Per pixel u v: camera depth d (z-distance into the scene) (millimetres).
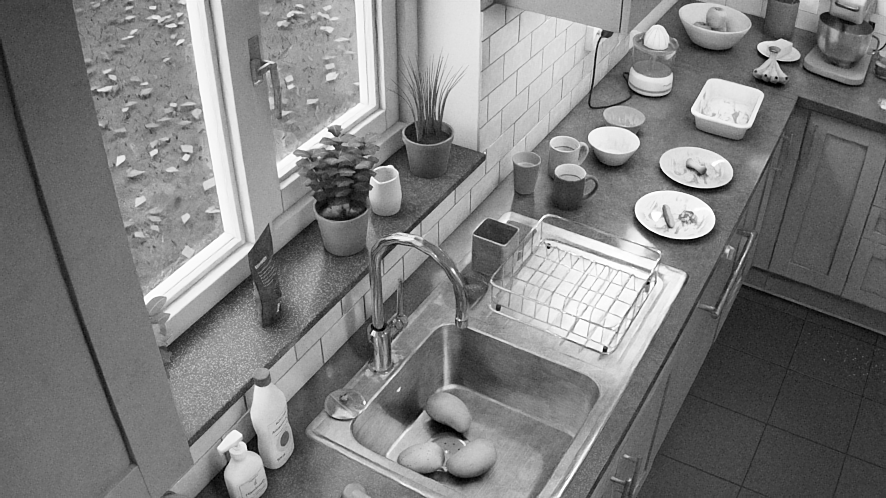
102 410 805
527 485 1803
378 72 2041
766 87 2828
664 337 1893
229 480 1495
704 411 2905
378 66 2030
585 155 2384
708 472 2700
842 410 2887
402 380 1846
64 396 753
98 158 695
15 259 657
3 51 575
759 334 3198
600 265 2094
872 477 2648
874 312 3158
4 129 608
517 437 1905
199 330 1662
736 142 2541
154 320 1398
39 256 679
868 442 2767
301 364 1745
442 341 1948
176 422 905
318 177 1743
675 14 3292
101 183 707
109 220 729
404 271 2020
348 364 1831
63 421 760
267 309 1654
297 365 1732
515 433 1914
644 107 2696
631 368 1815
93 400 790
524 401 1943
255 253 1577
